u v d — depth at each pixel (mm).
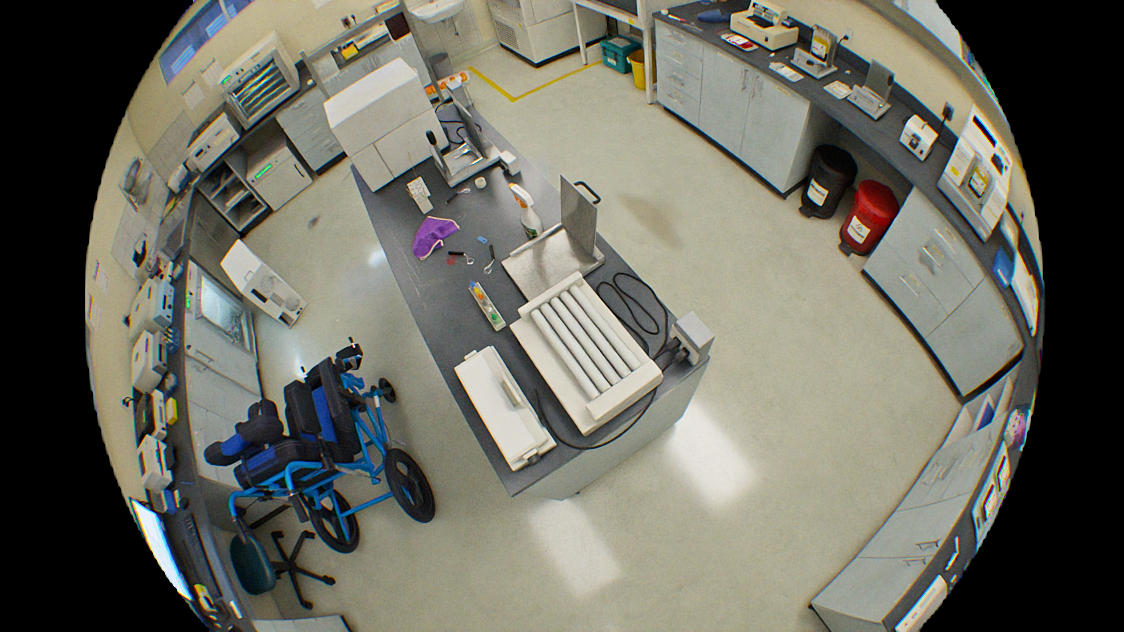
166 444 1319
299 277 2857
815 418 1848
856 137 2143
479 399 1155
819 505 1637
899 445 1657
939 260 1462
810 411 1870
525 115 3282
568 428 1160
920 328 1786
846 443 1748
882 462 1645
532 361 1273
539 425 1109
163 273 1897
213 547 1050
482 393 1162
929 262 1539
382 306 2581
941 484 1141
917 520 1110
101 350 1095
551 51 3543
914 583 693
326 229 3051
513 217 1554
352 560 1826
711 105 2479
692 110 2687
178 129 2379
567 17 3314
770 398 1945
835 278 2183
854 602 993
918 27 1109
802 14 1893
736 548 1633
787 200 2496
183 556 986
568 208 1330
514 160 1607
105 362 1125
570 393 1144
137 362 1373
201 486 1331
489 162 1690
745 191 2576
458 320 1380
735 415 1941
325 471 1372
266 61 2253
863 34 1579
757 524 1667
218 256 2611
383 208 1711
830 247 2284
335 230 3020
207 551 1037
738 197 2560
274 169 3045
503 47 3951
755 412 1928
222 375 1937
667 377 1184
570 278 1257
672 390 1216
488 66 3832
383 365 2376
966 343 1437
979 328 1303
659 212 2587
